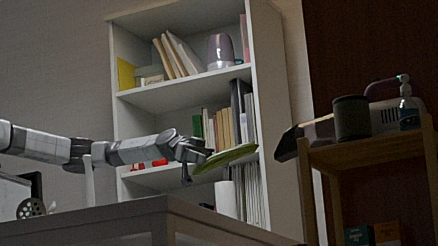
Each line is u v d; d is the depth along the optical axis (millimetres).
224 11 4218
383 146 2228
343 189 2423
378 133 2264
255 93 3893
